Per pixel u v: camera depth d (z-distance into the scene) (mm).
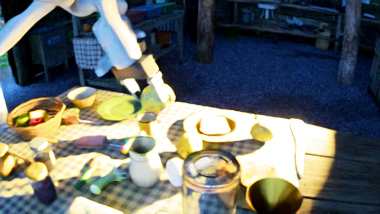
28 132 855
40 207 613
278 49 4893
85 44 2363
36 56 3369
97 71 578
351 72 3275
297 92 3109
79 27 2489
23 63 3231
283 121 1041
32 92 3168
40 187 618
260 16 5730
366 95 3082
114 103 1168
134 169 697
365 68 4114
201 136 922
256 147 890
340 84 3362
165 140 935
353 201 621
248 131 982
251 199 486
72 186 706
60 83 3416
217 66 3921
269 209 506
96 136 908
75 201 578
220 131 949
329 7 4858
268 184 516
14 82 3455
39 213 593
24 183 690
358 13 2899
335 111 2655
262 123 895
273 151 866
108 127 1008
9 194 635
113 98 1194
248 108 2762
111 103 1160
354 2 2850
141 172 692
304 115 2606
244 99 2937
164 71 3757
